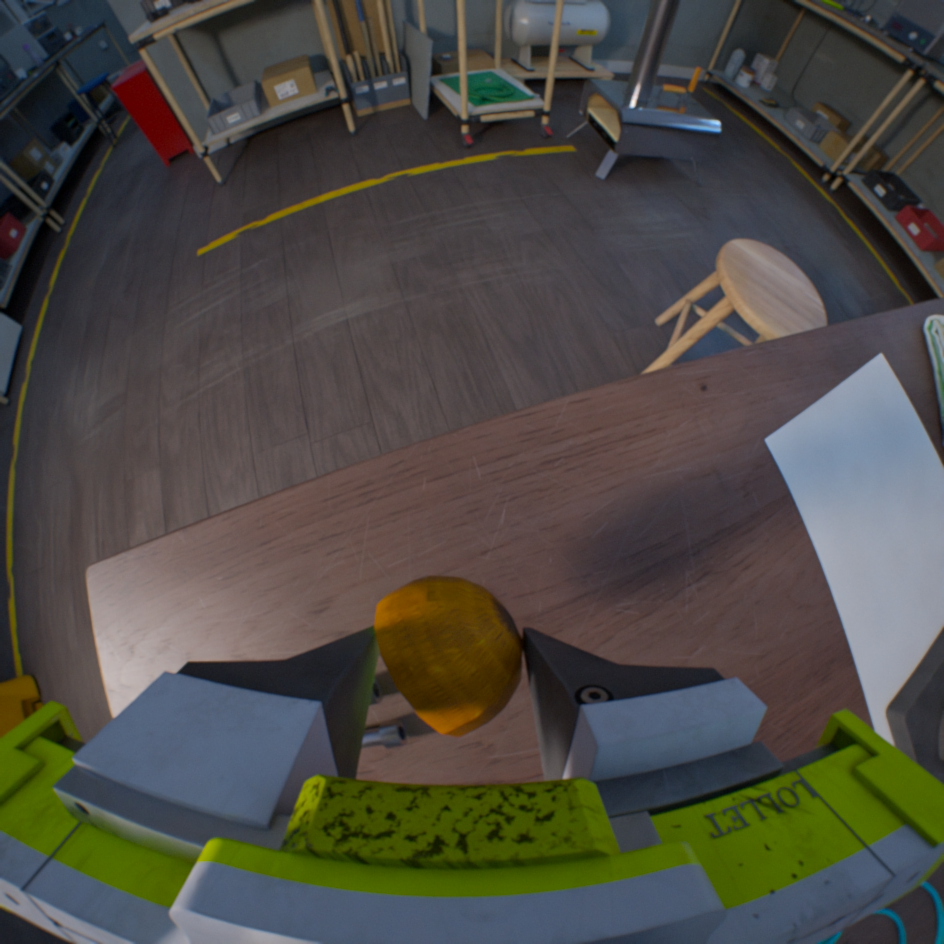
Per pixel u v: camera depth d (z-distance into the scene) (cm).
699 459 19.3
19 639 85.2
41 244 147.6
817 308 56.3
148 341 113.1
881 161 117.6
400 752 16.2
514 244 115.0
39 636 85.8
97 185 159.0
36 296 131.8
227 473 98.3
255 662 7.6
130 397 107.2
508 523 18.9
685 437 19.7
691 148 107.3
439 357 104.3
